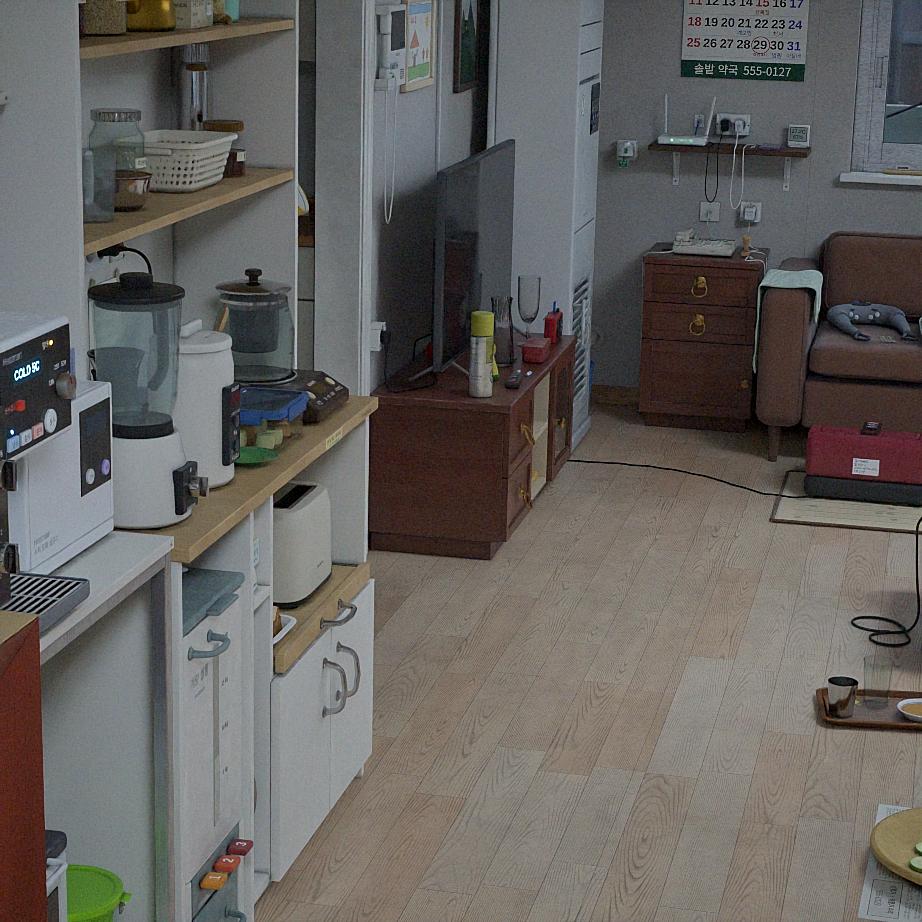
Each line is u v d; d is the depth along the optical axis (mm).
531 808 4335
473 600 5644
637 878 4029
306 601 4106
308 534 4065
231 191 3827
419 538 6030
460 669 5125
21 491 2865
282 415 3777
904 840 4186
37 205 3152
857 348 6971
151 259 4158
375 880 3995
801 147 7548
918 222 7573
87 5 3377
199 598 3440
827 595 5758
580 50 6812
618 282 7870
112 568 3021
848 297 7380
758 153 7444
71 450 3000
